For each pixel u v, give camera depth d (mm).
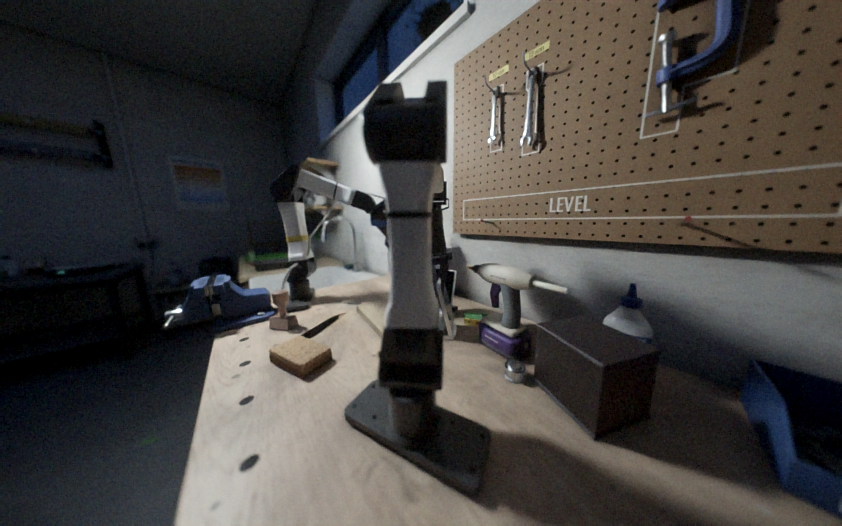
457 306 642
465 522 196
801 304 306
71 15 1584
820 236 279
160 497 893
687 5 336
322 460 247
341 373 389
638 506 206
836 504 197
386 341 252
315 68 1690
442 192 450
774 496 213
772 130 296
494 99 574
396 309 248
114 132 2009
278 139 2864
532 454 252
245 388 355
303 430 283
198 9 1545
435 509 205
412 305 245
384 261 1193
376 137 215
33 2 1489
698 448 258
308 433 279
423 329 264
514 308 426
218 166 2503
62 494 904
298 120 2255
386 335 251
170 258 2328
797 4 274
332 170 1615
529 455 251
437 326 272
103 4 1505
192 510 205
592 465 241
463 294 790
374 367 404
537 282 388
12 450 1081
